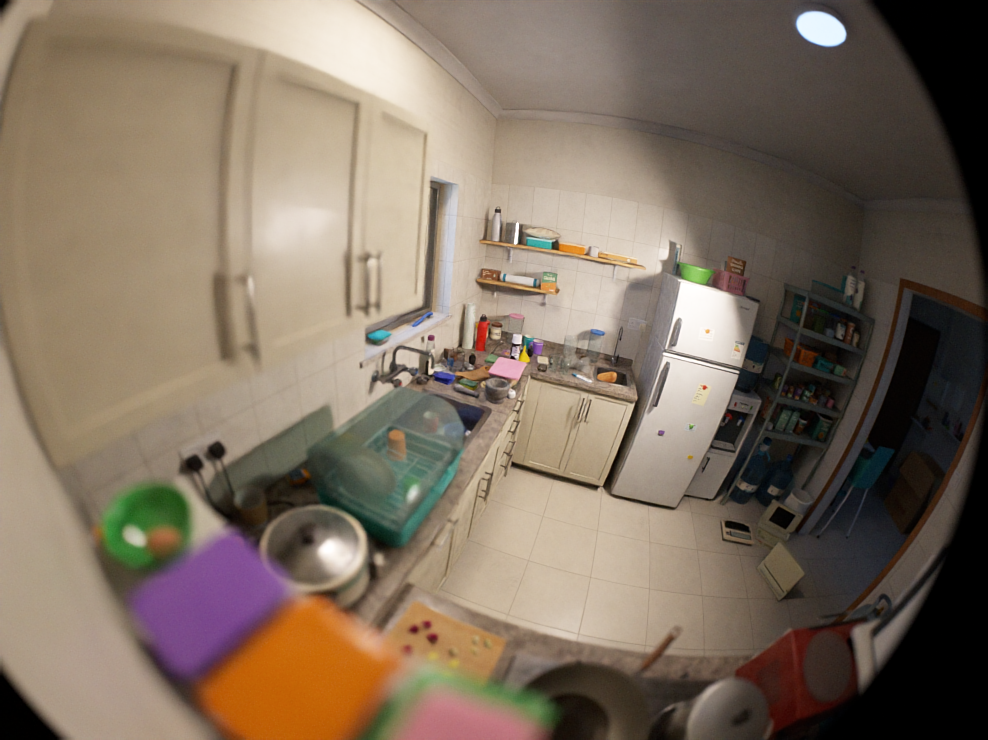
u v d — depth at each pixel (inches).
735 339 59.16
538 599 55.93
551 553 67.86
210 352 20.05
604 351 97.06
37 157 6.01
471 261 95.53
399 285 41.49
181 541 10.75
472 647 25.98
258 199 20.48
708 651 33.64
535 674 20.80
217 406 32.41
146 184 12.90
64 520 7.10
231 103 15.71
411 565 32.84
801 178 50.92
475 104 74.77
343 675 7.05
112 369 13.31
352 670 7.30
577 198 87.80
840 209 45.31
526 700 6.42
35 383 8.35
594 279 92.62
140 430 23.47
